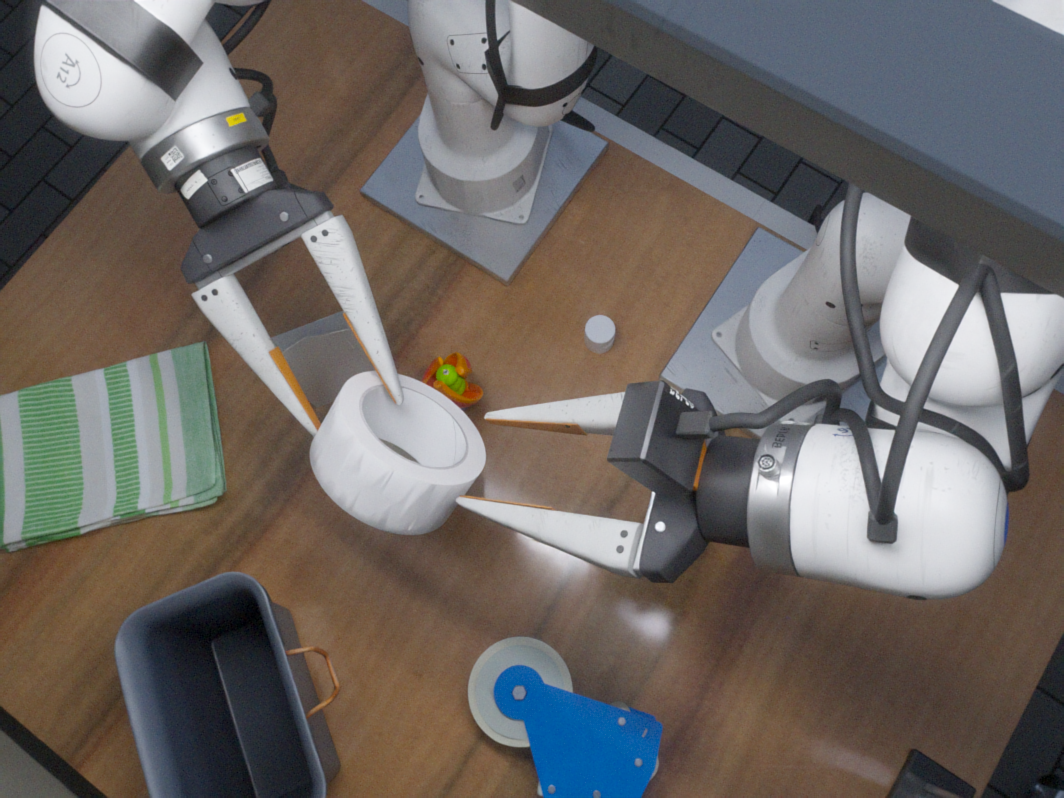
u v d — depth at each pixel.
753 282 0.893
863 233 0.603
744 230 0.926
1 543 0.841
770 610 0.815
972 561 0.362
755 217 0.933
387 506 0.528
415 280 0.926
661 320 0.901
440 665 0.814
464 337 0.906
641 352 0.892
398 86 0.996
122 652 0.697
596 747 0.735
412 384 0.596
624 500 0.850
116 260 0.949
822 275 0.649
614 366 0.889
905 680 0.792
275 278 0.934
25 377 0.915
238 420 0.891
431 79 0.753
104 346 0.921
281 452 0.879
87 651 0.832
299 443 0.881
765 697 0.793
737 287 0.892
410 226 0.942
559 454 0.866
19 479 0.864
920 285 0.364
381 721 0.802
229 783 0.748
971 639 0.800
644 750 0.733
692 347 0.876
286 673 0.685
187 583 0.846
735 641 0.808
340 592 0.837
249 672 0.816
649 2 0.148
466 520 0.852
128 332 0.924
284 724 0.802
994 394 0.359
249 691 0.811
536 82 0.626
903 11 0.145
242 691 0.812
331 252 0.537
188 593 0.707
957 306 0.324
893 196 0.149
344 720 0.804
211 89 0.505
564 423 0.509
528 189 0.923
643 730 0.737
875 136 0.140
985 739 0.775
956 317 0.322
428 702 0.805
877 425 0.440
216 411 0.891
